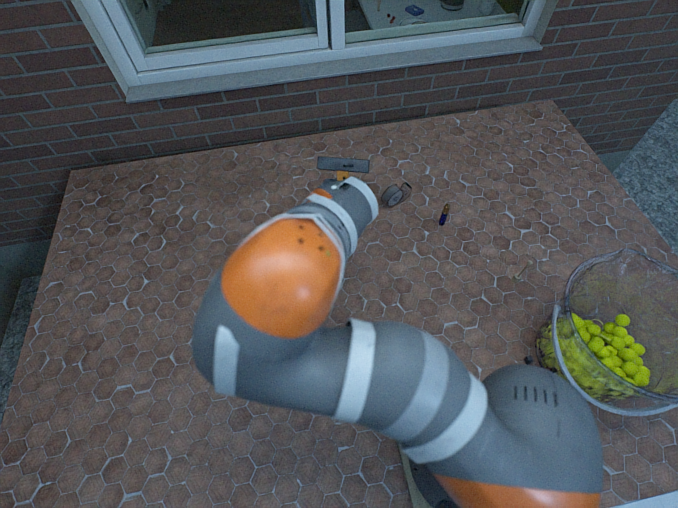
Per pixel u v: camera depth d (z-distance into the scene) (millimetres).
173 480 823
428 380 409
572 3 1336
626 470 810
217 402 910
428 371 413
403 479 813
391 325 448
